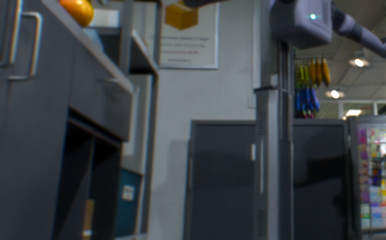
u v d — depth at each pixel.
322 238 2.795
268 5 2.121
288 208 1.954
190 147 2.733
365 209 9.246
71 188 1.439
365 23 5.958
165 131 2.882
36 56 0.941
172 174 2.826
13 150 0.941
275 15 1.992
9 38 0.921
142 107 2.894
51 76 1.106
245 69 3.072
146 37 2.997
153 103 2.446
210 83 3.007
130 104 1.809
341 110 9.909
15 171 0.950
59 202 1.424
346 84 8.752
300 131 2.927
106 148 1.766
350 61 7.429
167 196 2.790
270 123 1.967
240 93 3.025
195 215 2.656
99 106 1.446
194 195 2.681
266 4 2.128
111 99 1.567
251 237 2.698
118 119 1.651
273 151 1.941
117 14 1.984
